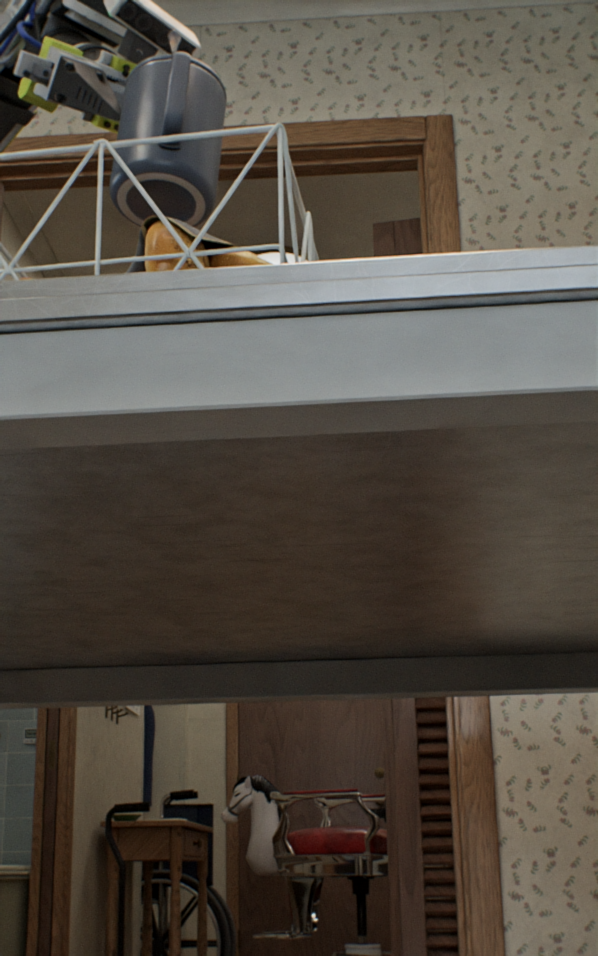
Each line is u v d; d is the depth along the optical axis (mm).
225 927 5066
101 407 592
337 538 997
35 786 3881
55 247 3726
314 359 588
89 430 614
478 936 2096
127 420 601
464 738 2194
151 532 972
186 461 805
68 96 1037
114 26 1146
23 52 1031
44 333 607
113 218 3565
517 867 2137
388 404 585
